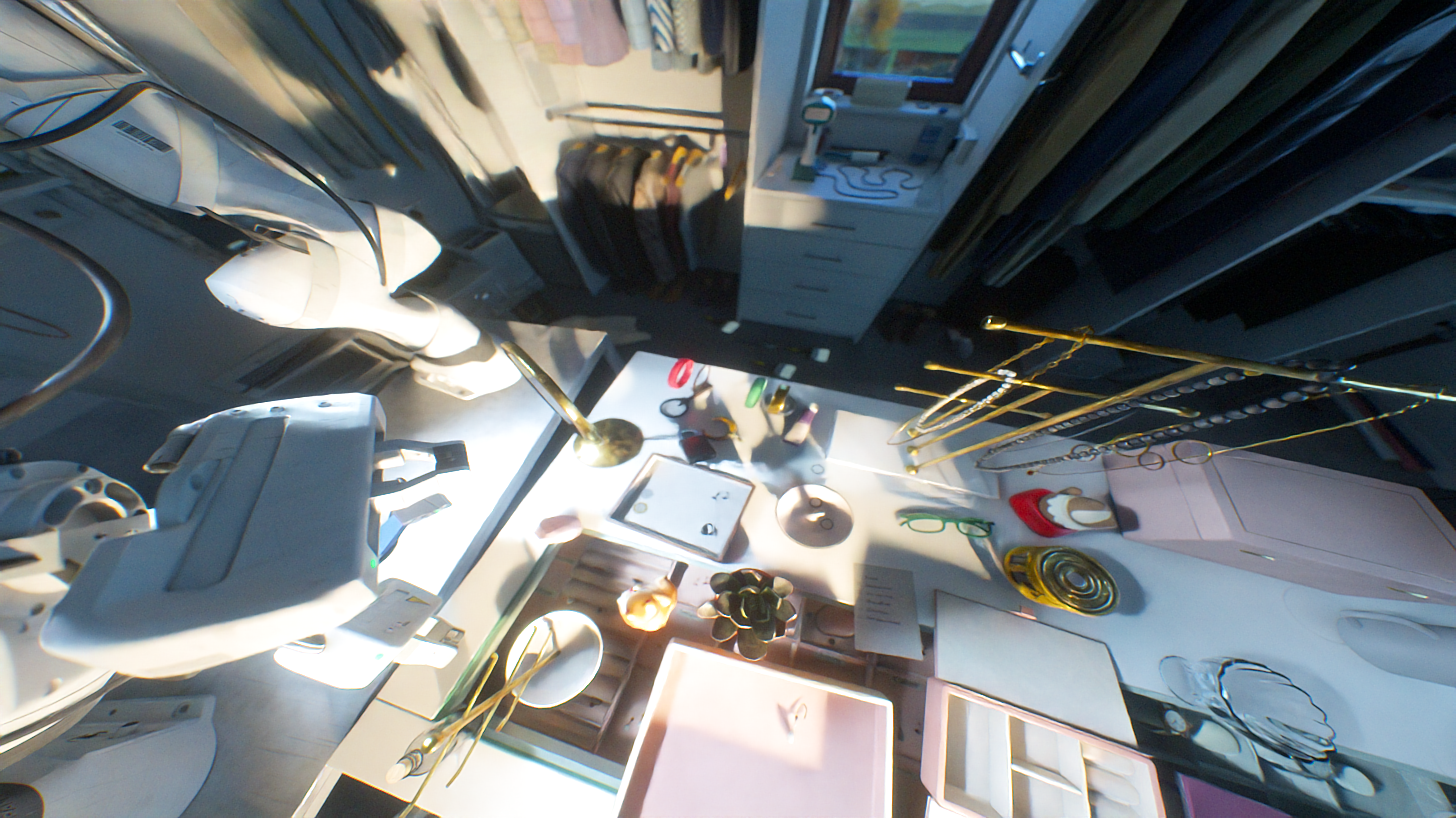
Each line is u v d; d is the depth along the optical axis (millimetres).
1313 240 1180
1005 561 500
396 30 1370
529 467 634
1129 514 525
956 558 506
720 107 1481
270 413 222
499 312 1669
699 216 1695
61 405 1632
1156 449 525
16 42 249
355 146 1292
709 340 1967
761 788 361
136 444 1519
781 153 1485
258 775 377
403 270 461
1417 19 661
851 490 567
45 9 263
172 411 1183
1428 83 720
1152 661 435
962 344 1900
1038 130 1058
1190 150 898
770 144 1305
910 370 1848
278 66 1078
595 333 811
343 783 919
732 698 404
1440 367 1591
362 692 420
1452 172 904
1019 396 1750
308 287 389
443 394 696
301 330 1375
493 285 1746
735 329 2026
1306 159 870
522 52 1135
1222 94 802
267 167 362
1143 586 487
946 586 483
